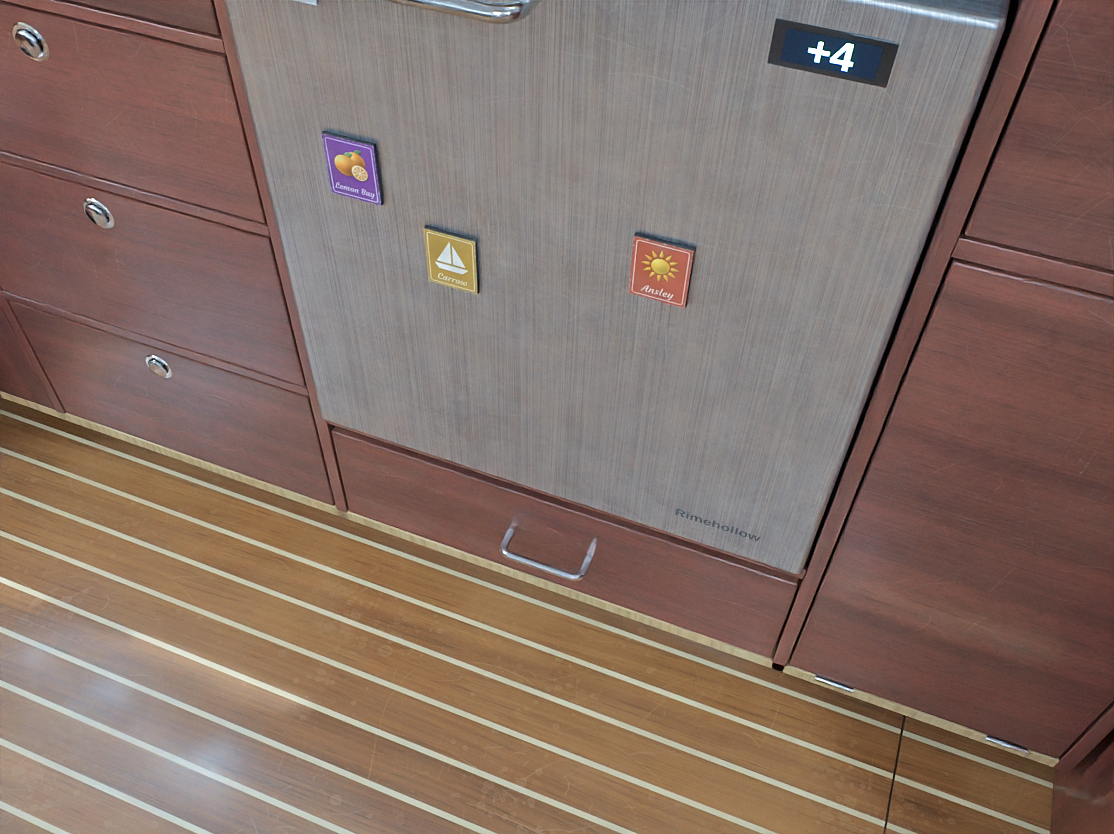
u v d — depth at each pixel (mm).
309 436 1108
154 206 927
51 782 1080
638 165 678
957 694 994
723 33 591
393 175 768
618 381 837
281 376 1045
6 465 1362
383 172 770
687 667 1182
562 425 906
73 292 1081
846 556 908
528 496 1032
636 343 798
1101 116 558
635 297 764
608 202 710
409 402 969
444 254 801
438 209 776
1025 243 628
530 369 868
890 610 940
